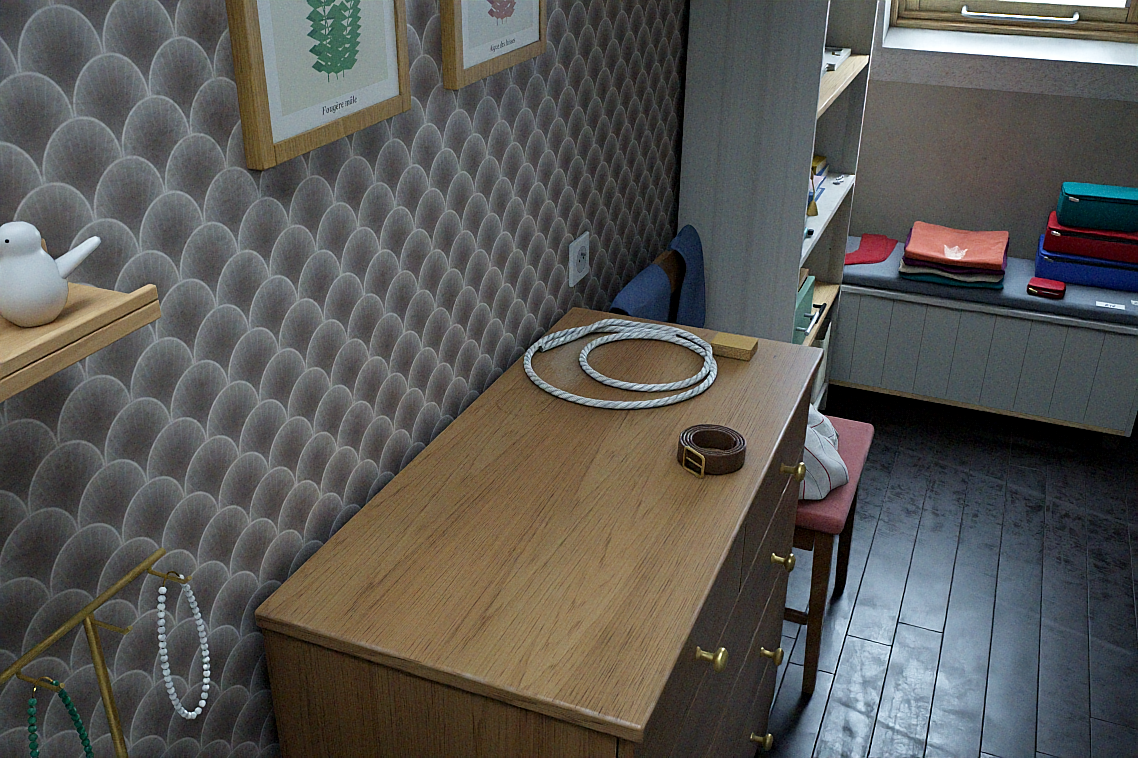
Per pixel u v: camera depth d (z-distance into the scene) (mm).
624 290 2118
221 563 1186
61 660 989
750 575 1620
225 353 1128
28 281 781
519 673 1140
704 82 2417
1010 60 3302
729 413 1651
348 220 1297
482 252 1655
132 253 980
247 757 1303
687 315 2431
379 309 1401
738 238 2541
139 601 1073
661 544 1347
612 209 2178
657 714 1179
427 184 1459
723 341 1830
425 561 1313
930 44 3390
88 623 932
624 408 1656
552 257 1925
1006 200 3525
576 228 2009
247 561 1231
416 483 1469
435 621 1214
